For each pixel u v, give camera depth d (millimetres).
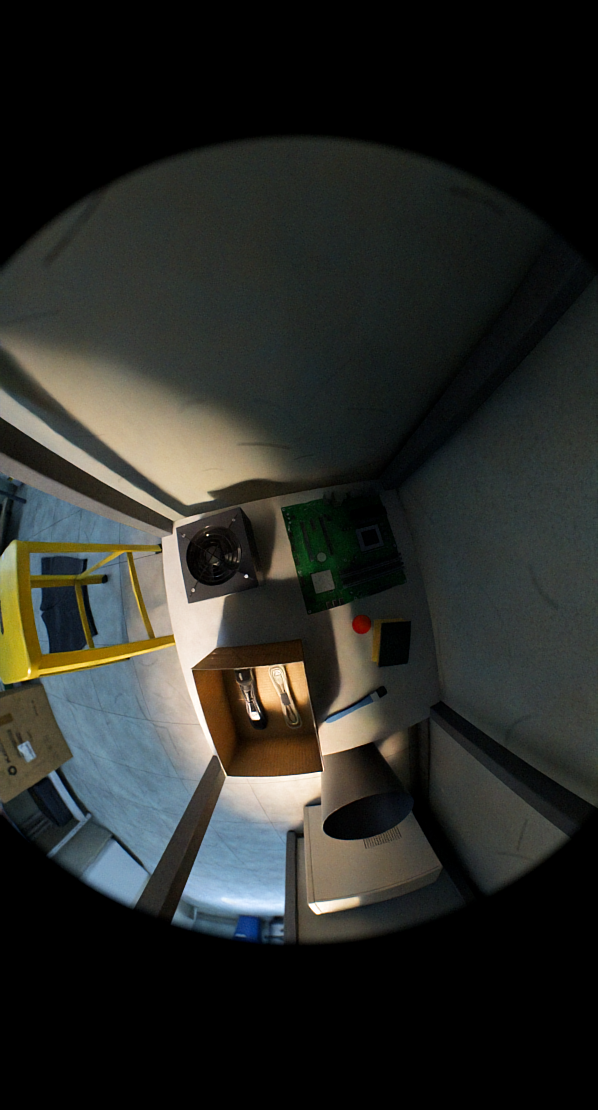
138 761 390
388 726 325
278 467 419
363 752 366
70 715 394
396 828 207
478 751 158
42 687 394
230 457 343
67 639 486
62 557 575
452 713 278
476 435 224
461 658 323
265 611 386
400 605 392
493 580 245
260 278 84
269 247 58
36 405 85
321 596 392
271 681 351
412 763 430
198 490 423
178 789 370
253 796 392
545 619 143
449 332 134
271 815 361
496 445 194
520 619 187
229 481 424
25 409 77
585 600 87
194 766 417
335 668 362
